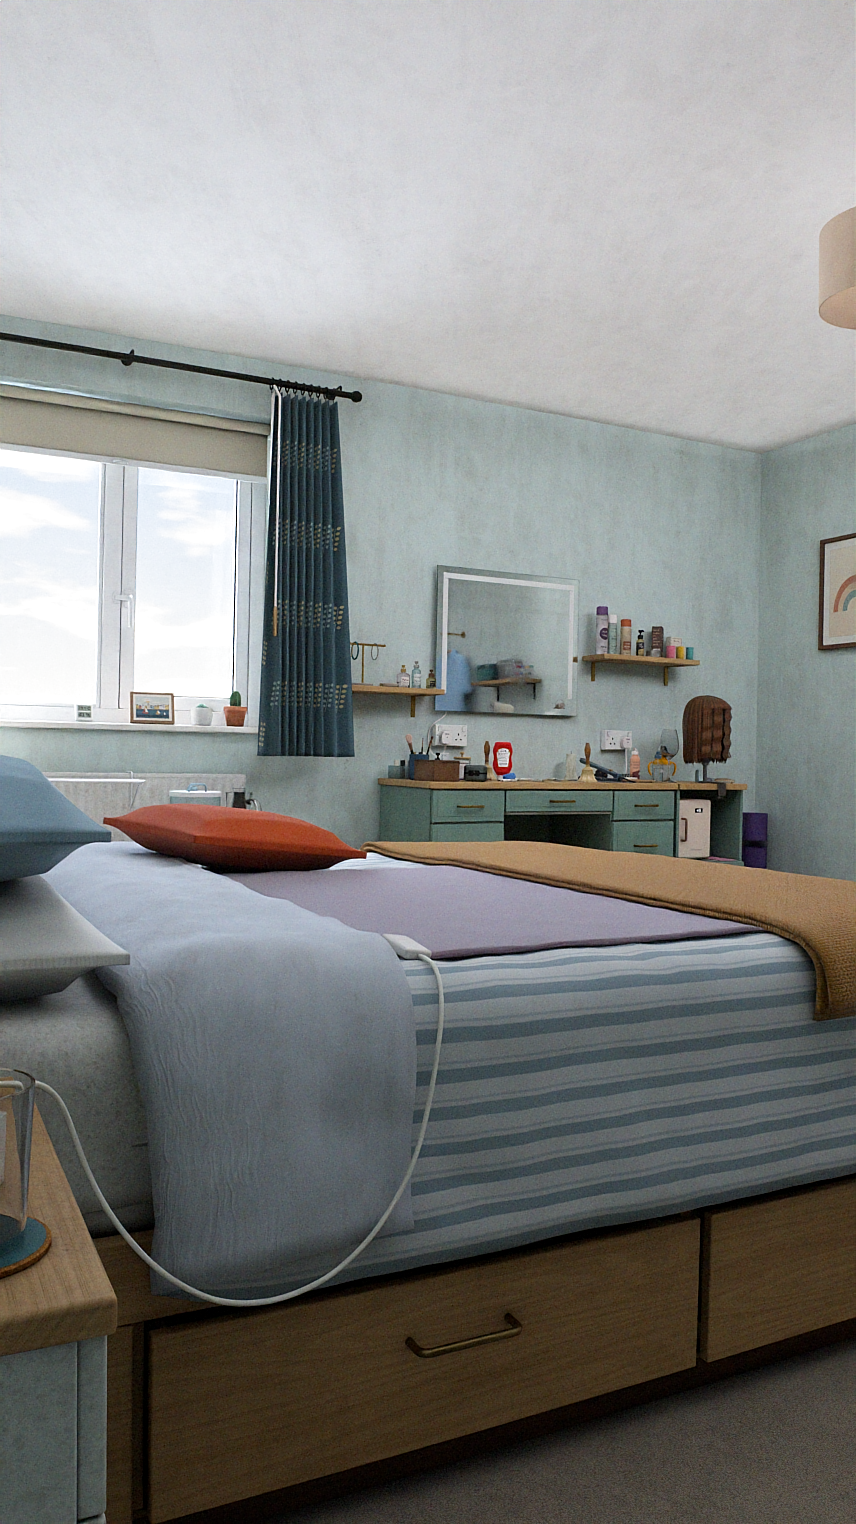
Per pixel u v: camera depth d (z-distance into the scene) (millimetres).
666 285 3431
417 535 4482
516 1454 1326
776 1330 1474
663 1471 1297
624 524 4946
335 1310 1183
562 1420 1377
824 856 4914
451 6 2150
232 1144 1068
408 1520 1205
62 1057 1084
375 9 2163
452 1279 1247
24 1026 1091
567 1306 1319
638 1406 1431
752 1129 1429
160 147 2687
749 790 5300
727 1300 1433
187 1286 1028
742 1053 1436
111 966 1206
